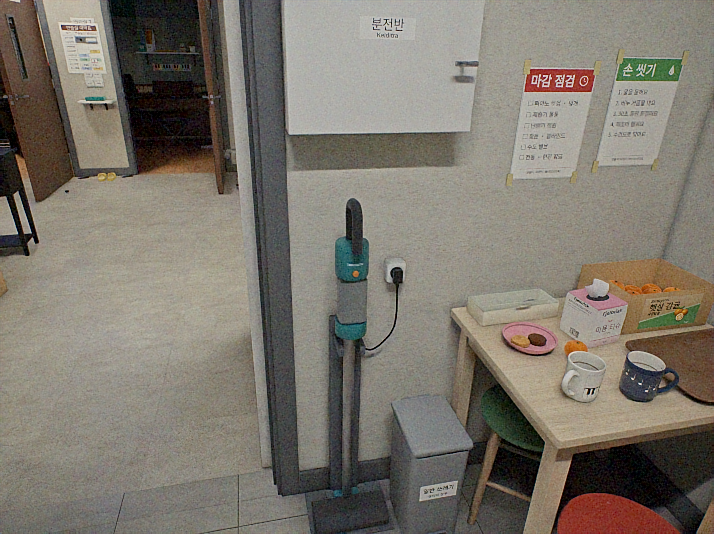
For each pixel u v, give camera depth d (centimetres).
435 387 165.5
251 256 144.6
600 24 125.5
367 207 132.5
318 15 101.8
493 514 164.5
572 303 134.2
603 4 123.5
